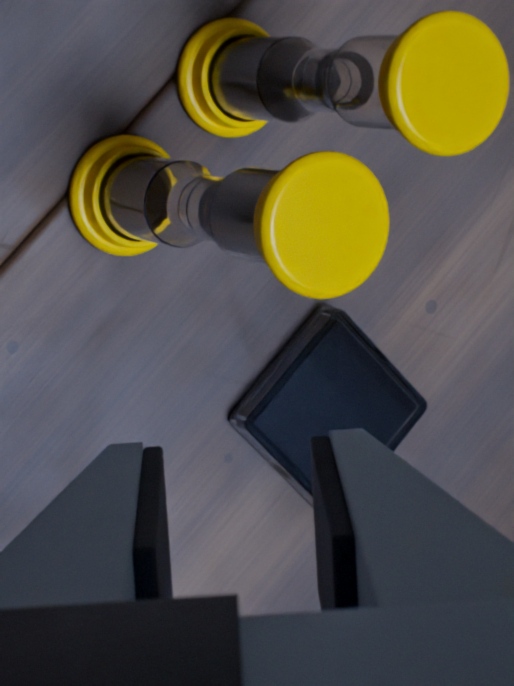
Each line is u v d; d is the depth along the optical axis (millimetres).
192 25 449
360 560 151
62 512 164
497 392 508
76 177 436
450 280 495
